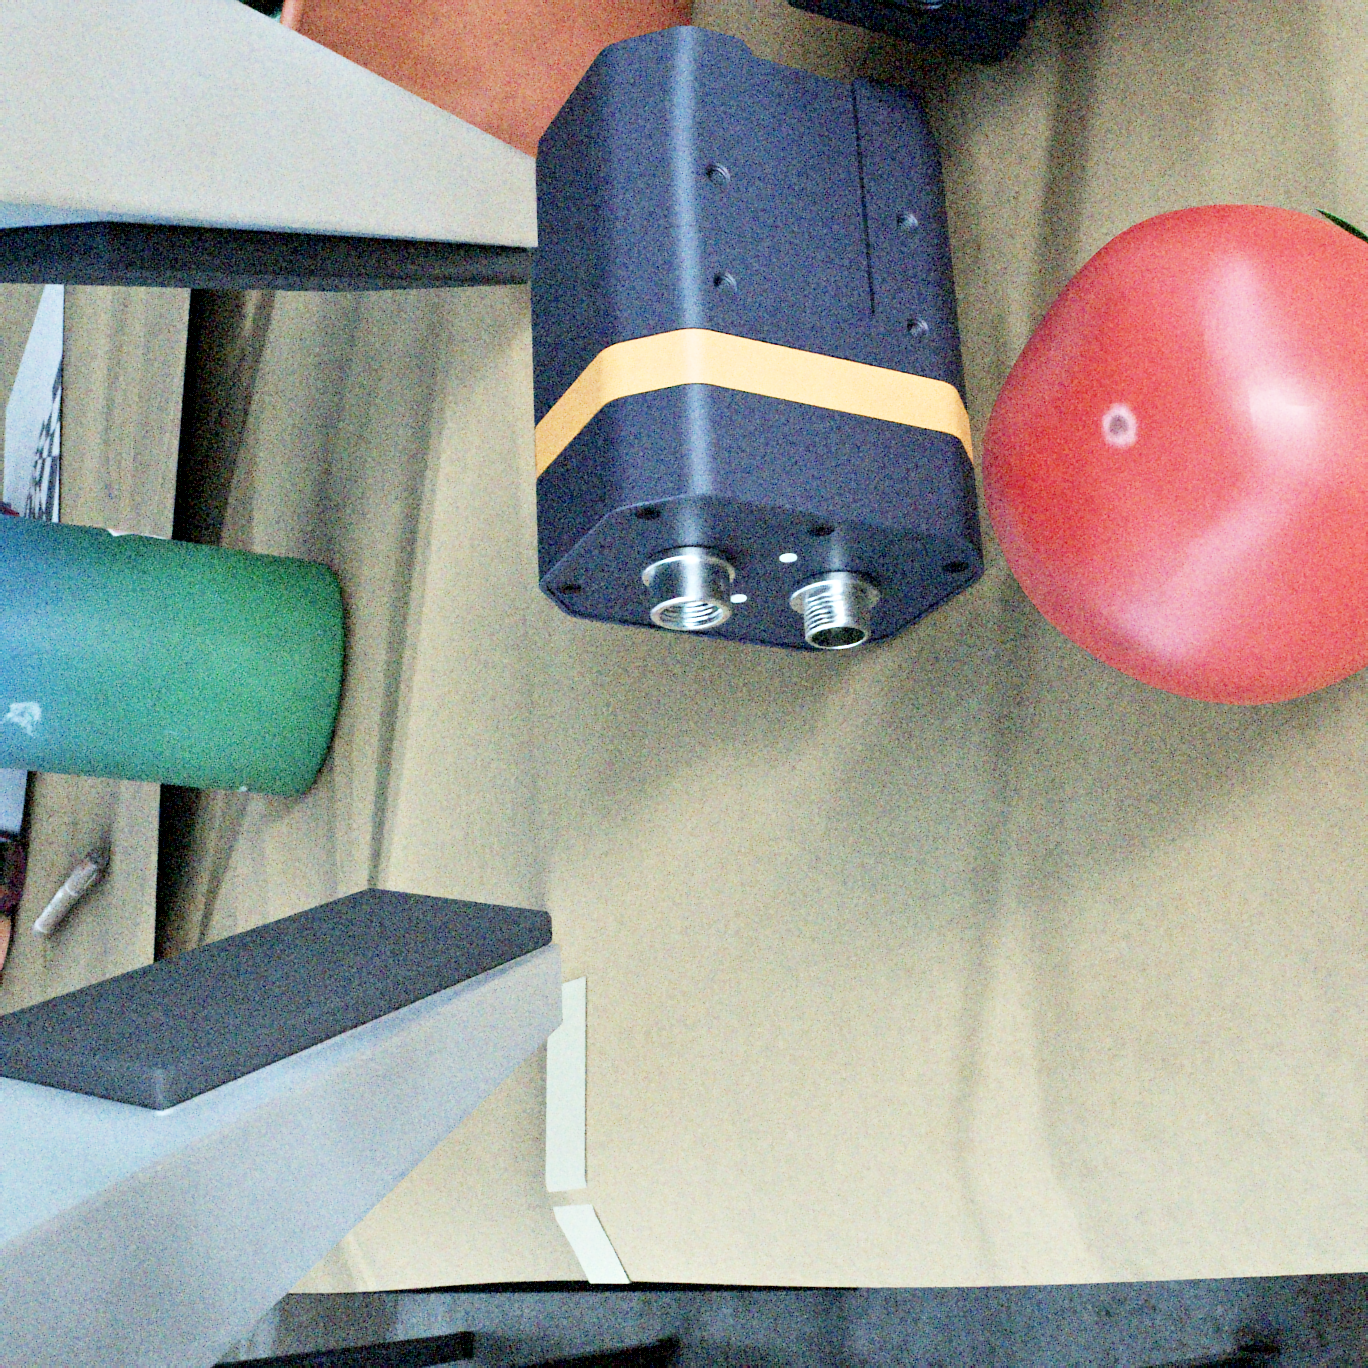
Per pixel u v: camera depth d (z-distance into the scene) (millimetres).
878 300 379
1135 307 249
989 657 381
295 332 857
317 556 790
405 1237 633
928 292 385
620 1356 2402
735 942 456
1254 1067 308
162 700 710
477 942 118
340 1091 104
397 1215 631
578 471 366
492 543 621
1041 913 358
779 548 370
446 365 678
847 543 369
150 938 909
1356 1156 293
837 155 388
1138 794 338
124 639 702
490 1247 580
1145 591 250
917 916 393
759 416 357
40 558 699
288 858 780
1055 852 357
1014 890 366
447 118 108
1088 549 253
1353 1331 1490
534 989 121
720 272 364
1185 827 327
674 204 366
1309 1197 304
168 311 1046
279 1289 100
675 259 363
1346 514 243
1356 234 283
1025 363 268
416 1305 3180
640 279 364
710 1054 461
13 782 1300
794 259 375
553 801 557
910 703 403
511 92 512
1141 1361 1689
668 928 487
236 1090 100
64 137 83
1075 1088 345
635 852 508
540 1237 547
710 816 474
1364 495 242
